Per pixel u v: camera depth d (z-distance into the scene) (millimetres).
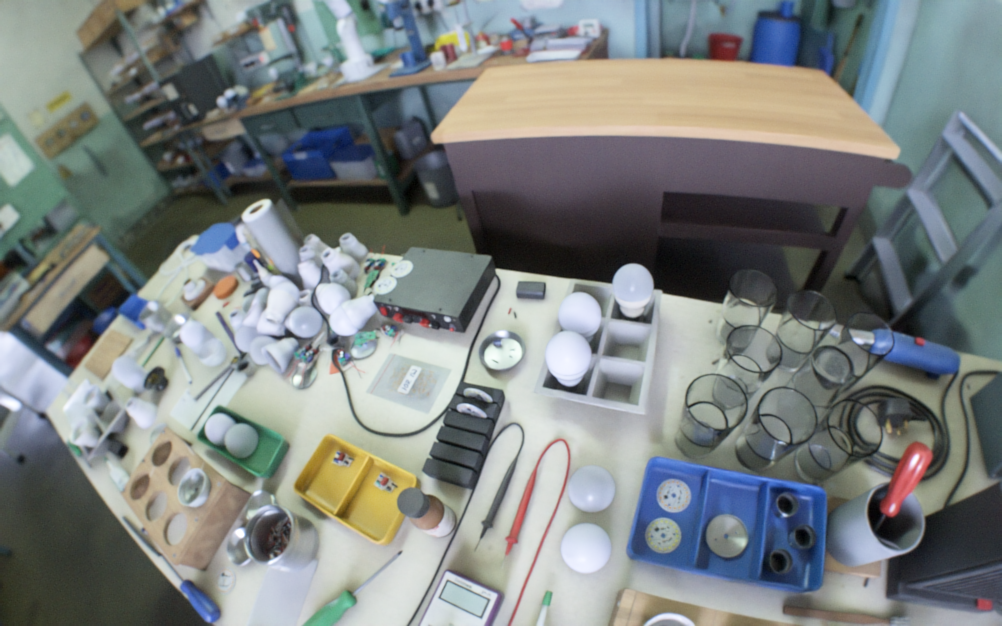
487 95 995
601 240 1042
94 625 1021
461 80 1514
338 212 2512
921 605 273
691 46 3110
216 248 880
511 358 605
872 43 1153
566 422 528
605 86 912
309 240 855
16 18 1628
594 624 367
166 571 465
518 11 1681
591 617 373
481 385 560
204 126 2362
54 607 1065
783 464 427
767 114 718
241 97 1995
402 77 1550
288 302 702
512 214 1047
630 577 391
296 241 877
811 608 318
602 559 389
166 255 2760
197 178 3387
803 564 347
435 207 2287
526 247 1130
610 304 591
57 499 1451
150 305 851
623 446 491
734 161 751
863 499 302
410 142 2283
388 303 667
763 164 733
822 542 334
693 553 373
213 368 709
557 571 412
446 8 1771
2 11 1498
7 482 1585
